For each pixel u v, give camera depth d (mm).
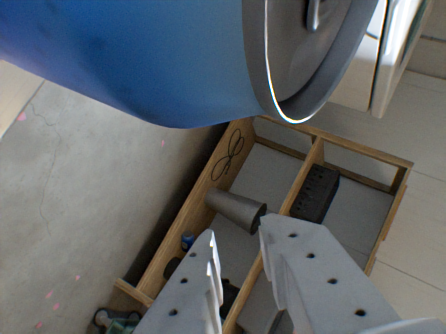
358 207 2301
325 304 77
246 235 2399
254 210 2092
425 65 2482
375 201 2291
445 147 2315
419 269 2099
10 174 1227
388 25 1322
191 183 2341
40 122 1251
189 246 2155
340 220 2297
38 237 1429
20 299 1469
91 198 1603
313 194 2038
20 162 1242
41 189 1357
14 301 1446
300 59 60
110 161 1619
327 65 70
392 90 1807
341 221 2293
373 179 2344
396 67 1584
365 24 71
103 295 1957
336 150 2471
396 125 2440
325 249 93
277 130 2628
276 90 54
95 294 1891
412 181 2285
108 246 1835
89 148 1485
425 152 2332
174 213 2294
